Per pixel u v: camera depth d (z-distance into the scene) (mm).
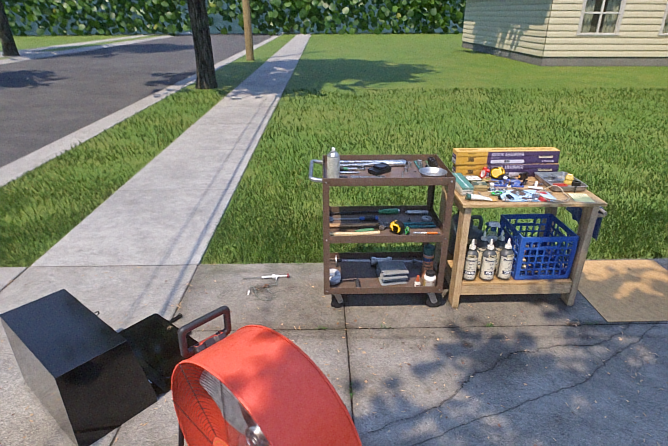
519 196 2500
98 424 1855
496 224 2795
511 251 2612
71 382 1712
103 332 1896
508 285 2662
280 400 1149
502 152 2740
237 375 1182
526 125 6990
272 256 3278
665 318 2602
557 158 2771
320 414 1173
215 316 1408
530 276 2672
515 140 6251
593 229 2510
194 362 1254
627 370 2230
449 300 2765
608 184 4614
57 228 3641
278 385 1177
